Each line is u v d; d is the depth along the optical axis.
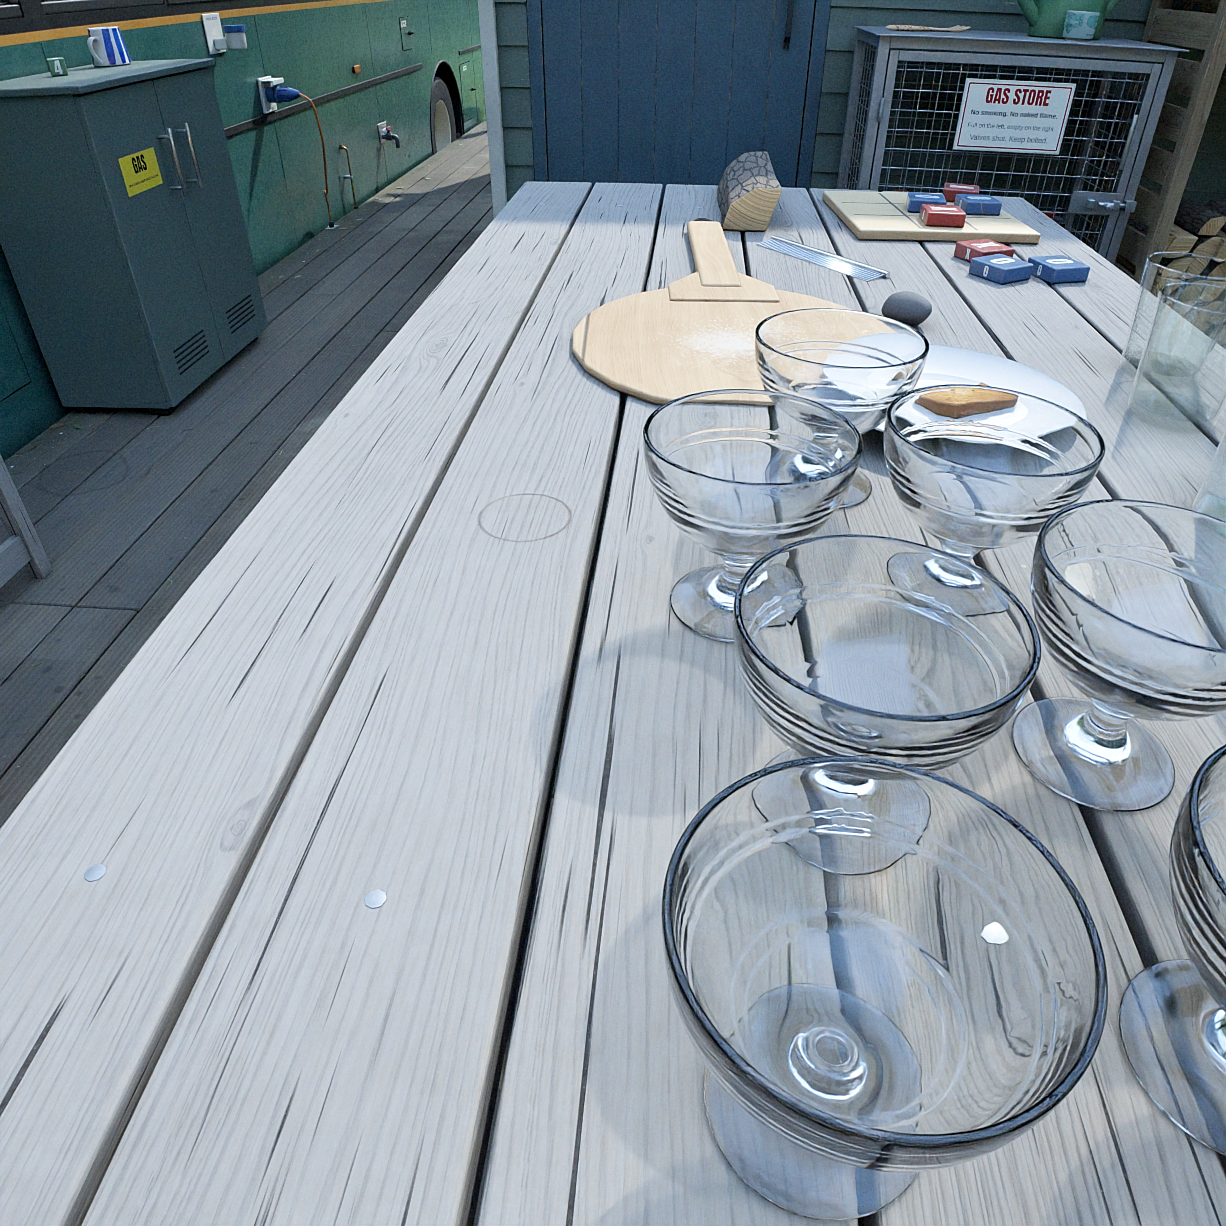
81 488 2.077
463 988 0.295
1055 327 0.838
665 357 0.739
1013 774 0.373
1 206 2.057
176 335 2.356
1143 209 2.473
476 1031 0.283
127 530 1.921
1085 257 1.052
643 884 0.329
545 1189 0.245
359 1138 0.255
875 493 0.570
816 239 1.094
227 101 3.198
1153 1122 0.258
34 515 1.975
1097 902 0.321
